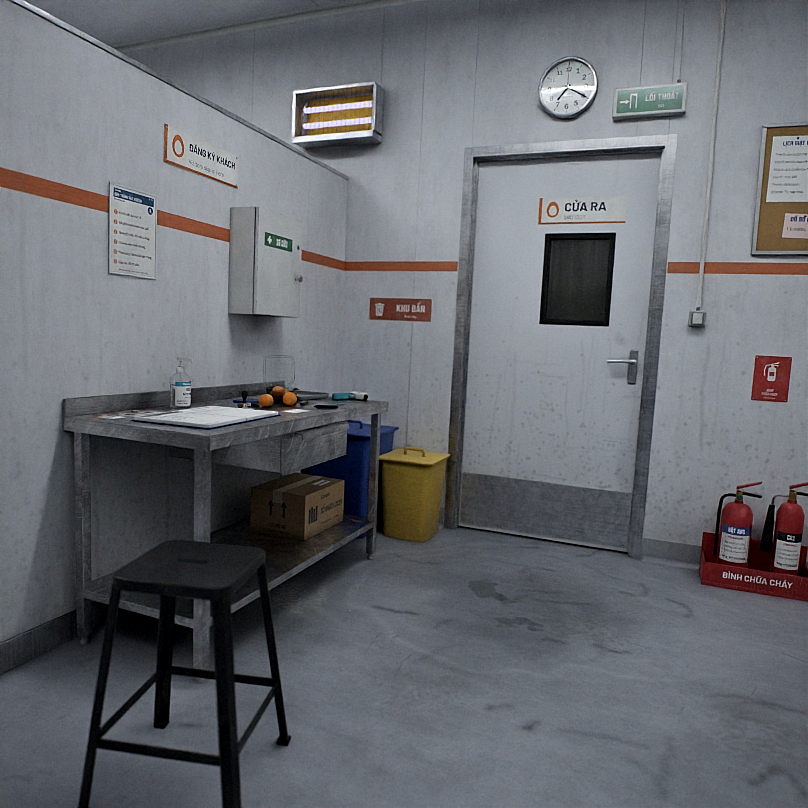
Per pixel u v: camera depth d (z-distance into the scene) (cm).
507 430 354.2
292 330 329.4
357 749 165.4
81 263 206.6
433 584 280.8
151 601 203.0
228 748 131.4
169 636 165.7
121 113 216.0
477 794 150.6
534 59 325.9
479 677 204.3
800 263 288.3
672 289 310.1
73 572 213.8
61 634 210.6
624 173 320.1
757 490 302.8
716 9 292.5
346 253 375.8
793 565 284.0
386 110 359.0
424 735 172.7
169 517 255.6
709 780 158.5
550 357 341.9
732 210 297.2
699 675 211.0
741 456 304.4
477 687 198.2
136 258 227.4
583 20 315.2
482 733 174.7
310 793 148.3
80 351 209.3
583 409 337.5
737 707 192.4
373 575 288.0
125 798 143.2
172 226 243.3
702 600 275.5
